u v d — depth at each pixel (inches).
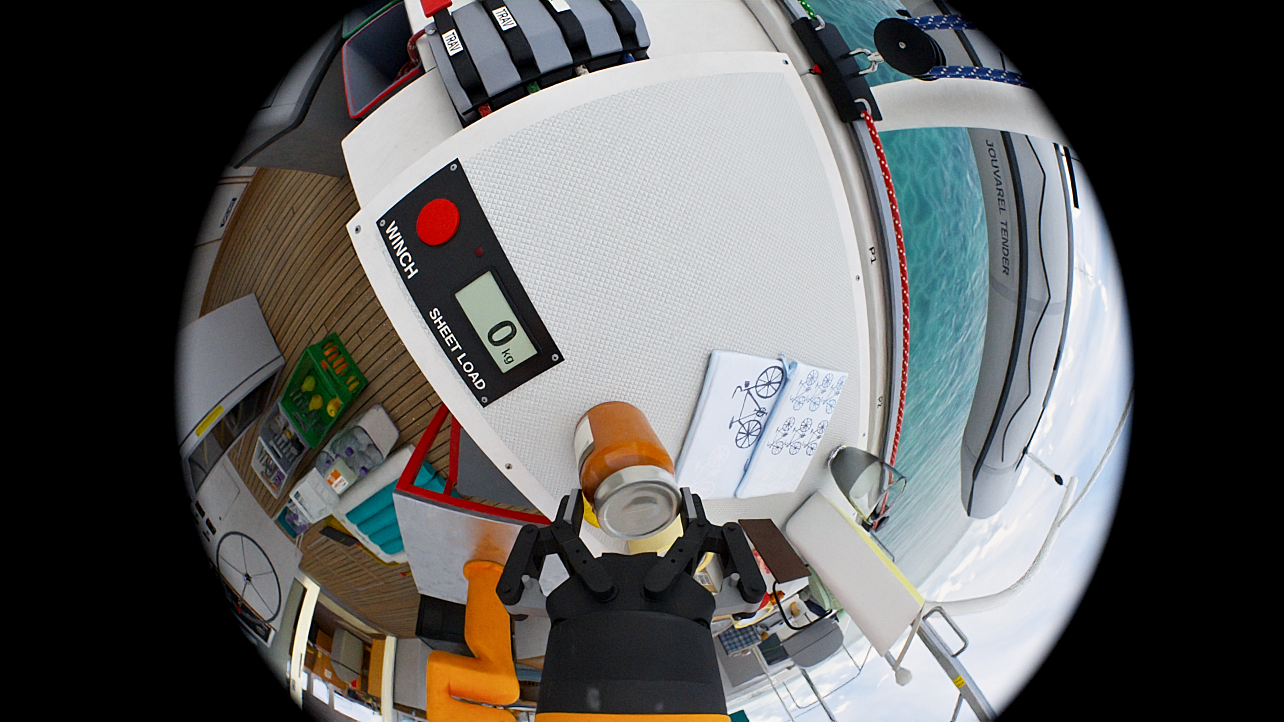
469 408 9.54
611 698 2.30
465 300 7.92
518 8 3.58
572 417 10.72
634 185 8.14
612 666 2.79
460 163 6.25
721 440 12.51
